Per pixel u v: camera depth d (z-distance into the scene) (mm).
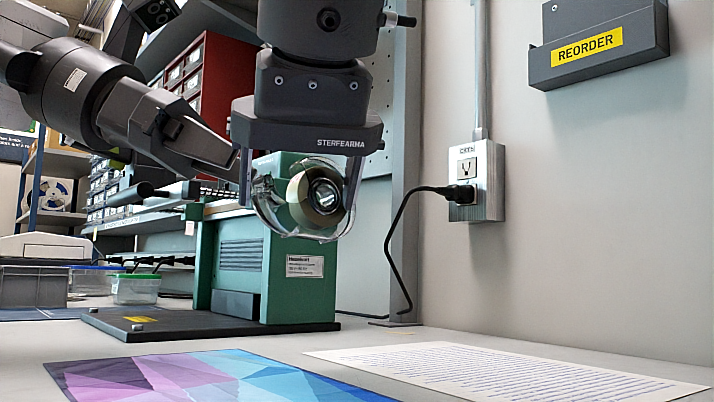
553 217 681
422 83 909
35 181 2650
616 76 632
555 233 676
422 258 866
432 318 834
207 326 633
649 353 571
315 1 322
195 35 1379
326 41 335
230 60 1239
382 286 940
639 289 586
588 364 511
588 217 642
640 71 610
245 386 367
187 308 1031
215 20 1291
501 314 730
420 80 894
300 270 696
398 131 872
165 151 445
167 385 363
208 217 861
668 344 557
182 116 436
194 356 482
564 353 579
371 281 966
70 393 335
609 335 607
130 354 490
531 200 710
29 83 449
